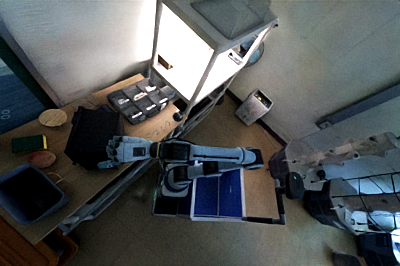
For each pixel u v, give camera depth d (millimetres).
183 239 1591
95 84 958
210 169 863
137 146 524
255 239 1890
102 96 946
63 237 1045
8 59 556
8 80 600
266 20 1083
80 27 671
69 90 850
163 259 1458
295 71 1979
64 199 629
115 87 1006
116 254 1345
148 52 1116
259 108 2259
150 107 973
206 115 2315
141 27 914
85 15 653
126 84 1047
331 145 2309
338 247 2346
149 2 837
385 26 1361
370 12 1361
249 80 2421
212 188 1740
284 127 2582
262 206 2125
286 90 2191
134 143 523
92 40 750
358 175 2356
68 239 1050
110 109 920
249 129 2670
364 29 1440
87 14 656
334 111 2006
